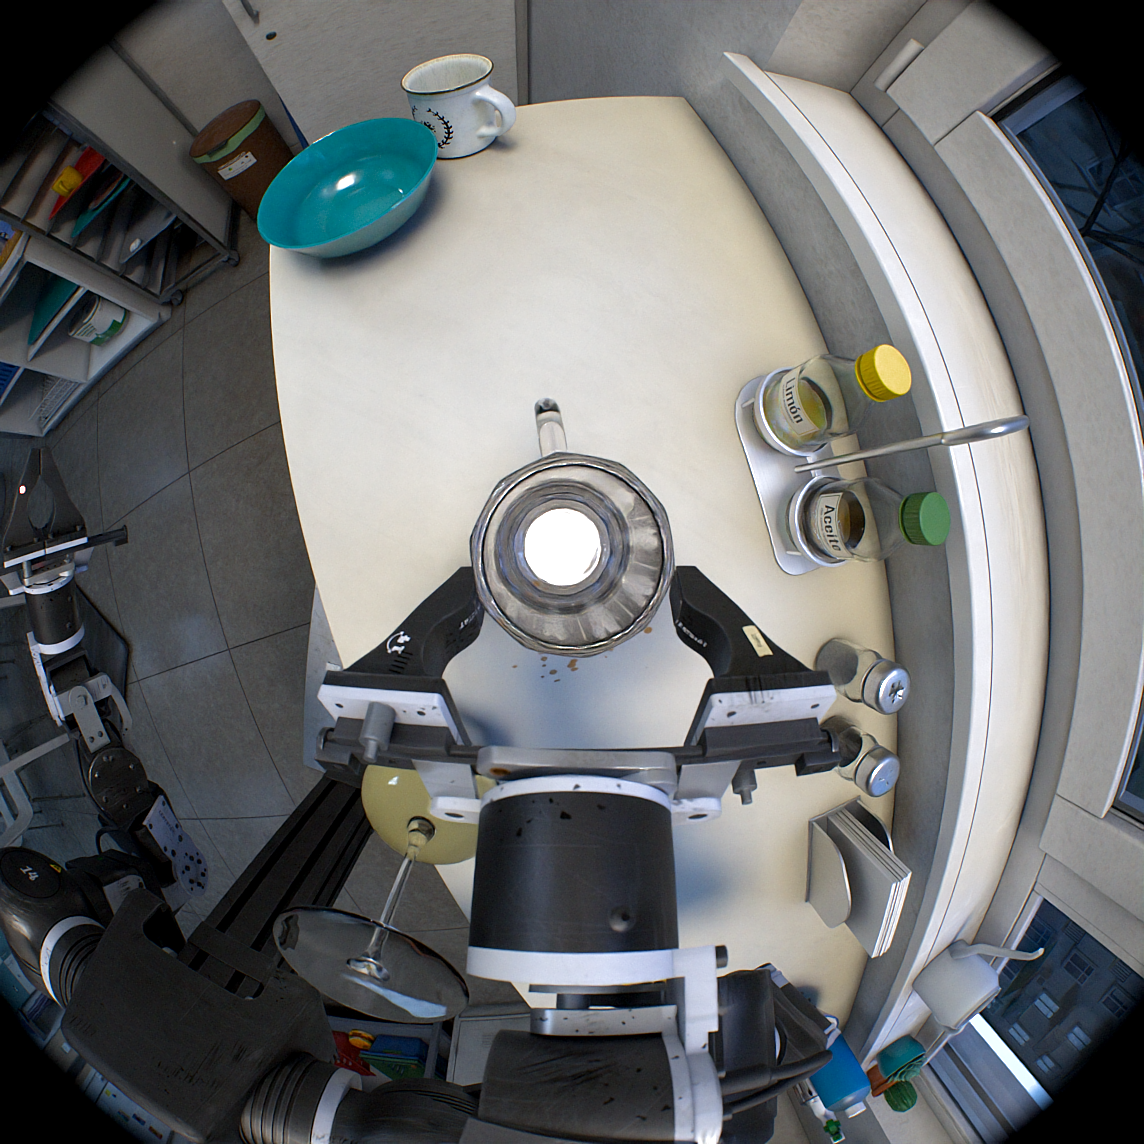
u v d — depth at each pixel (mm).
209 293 1069
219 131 524
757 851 362
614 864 94
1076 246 85
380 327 304
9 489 1012
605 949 78
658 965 79
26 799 770
